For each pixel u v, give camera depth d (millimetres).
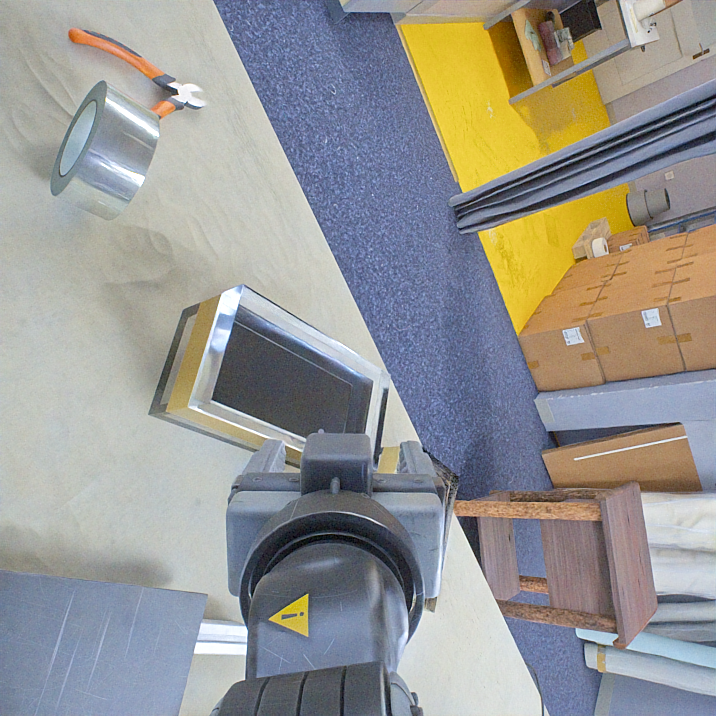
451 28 3287
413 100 2785
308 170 2069
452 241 2868
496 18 3622
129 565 531
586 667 3329
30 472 479
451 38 3264
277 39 2051
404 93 2725
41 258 515
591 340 3073
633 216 6231
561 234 4276
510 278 3375
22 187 512
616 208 5845
